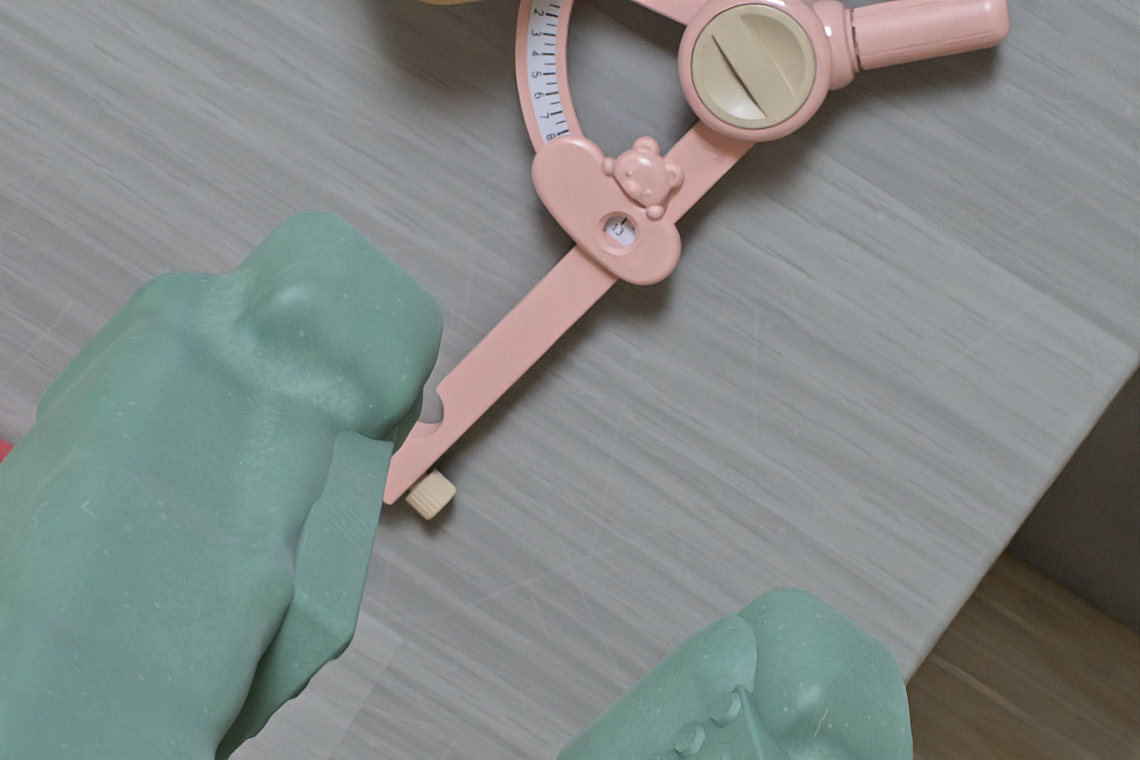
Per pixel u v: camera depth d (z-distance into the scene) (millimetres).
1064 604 1258
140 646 138
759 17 372
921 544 408
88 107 411
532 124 390
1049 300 393
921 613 412
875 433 404
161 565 144
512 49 396
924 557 409
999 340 396
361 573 159
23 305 423
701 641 197
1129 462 1260
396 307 175
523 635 425
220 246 414
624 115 396
